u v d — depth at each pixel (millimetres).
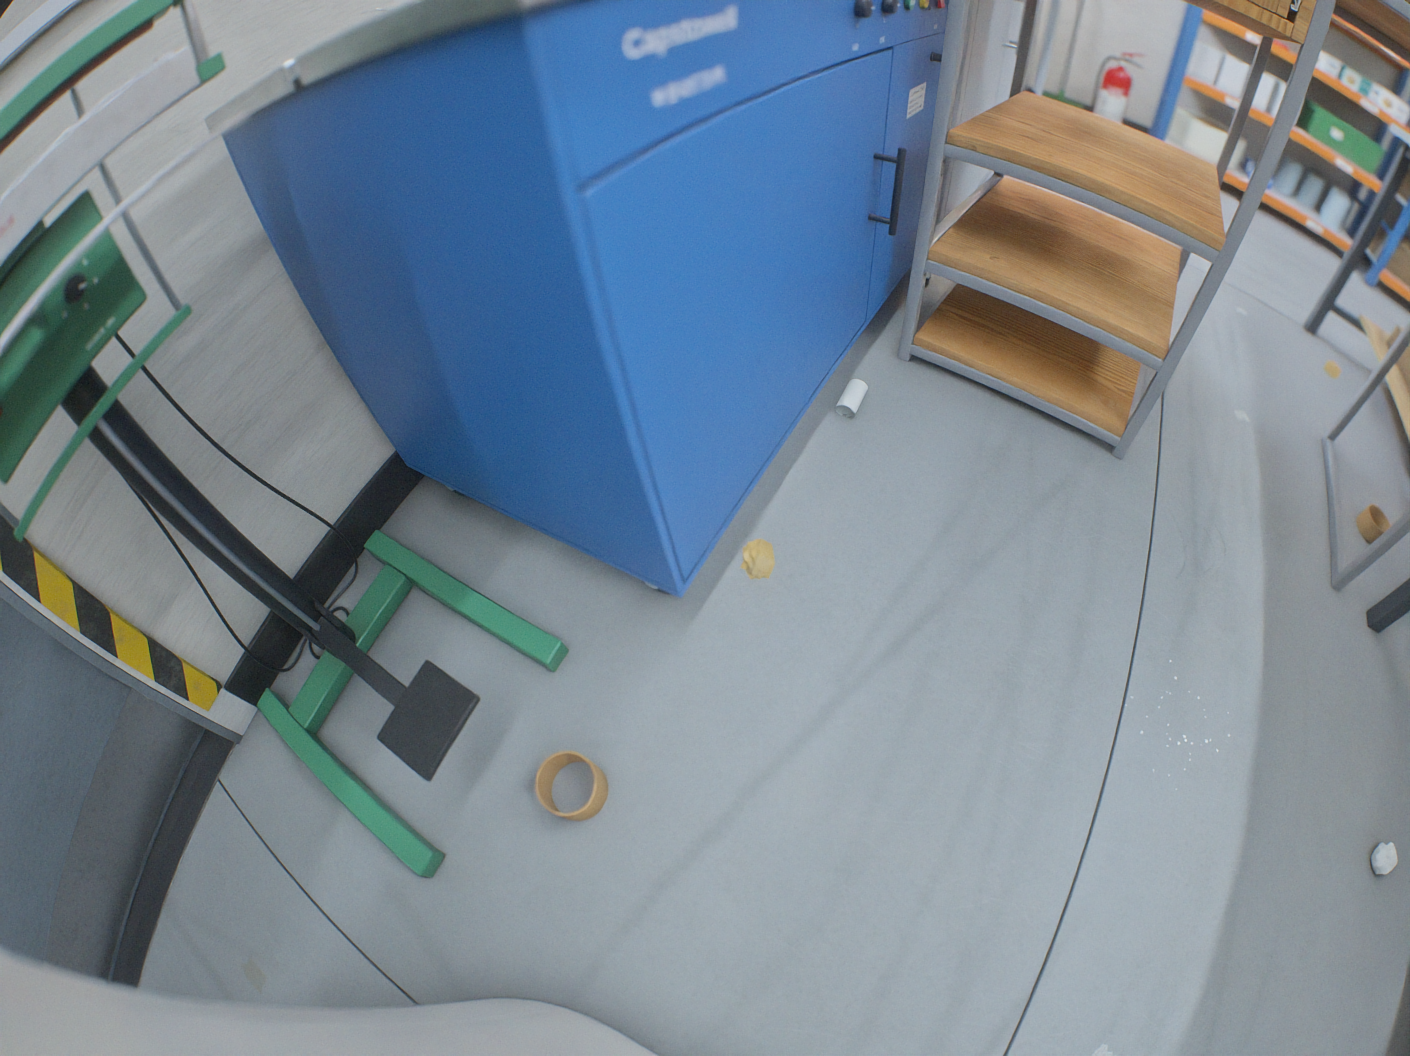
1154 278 901
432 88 230
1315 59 311
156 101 141
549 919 624
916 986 597
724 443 654
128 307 237
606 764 726
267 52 303
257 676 712
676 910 640
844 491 943
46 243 120
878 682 788
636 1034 560
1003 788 717
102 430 260
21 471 239
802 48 400
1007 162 687
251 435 593
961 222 945
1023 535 909
